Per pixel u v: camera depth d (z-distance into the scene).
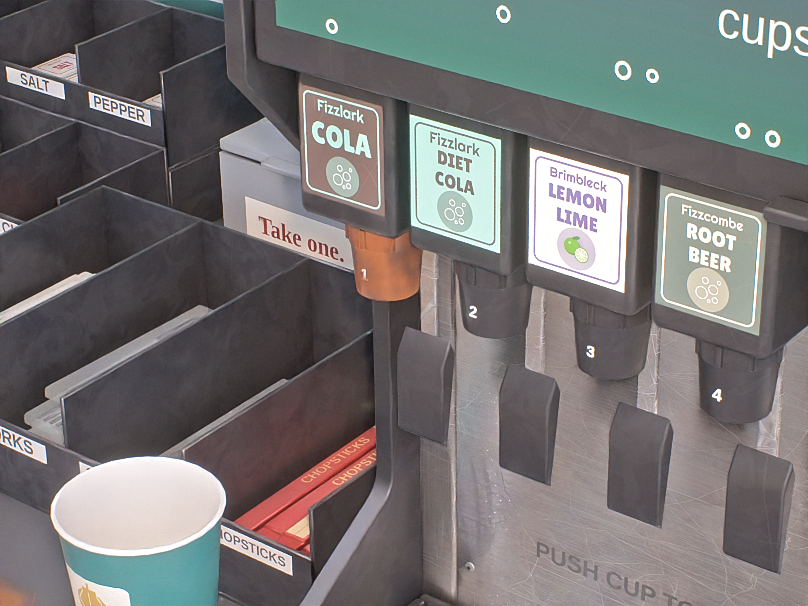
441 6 0.959
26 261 1.764
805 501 1.122
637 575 1.222
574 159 0.977
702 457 1.156
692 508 1.175
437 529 1.316
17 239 1.748
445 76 0.975
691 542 1.186
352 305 1.676
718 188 0.933
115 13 2.093
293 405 1.514
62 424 1.501
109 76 1.993
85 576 1.236
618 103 0.917
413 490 1.303
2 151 2.067
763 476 1.066
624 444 1.114
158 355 1.563
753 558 1.088
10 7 2.177
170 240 1.723
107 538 1.314
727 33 0.868
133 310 1.710
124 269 1.686
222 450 1.460
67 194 1.827
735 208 0.930
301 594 1.397
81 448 1.521
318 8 1.008
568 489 1.230
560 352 1.192
